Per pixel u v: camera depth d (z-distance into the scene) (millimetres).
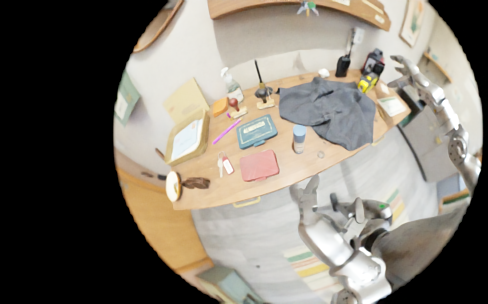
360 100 329
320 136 292
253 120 297
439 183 572
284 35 276
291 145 279
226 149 268
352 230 98
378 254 71
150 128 177
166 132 283
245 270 361
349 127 300
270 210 808
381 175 944
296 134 183
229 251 484
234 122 316
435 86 81
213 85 312
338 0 131
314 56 399
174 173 188
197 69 220
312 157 263
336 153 267
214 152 261
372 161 1037
